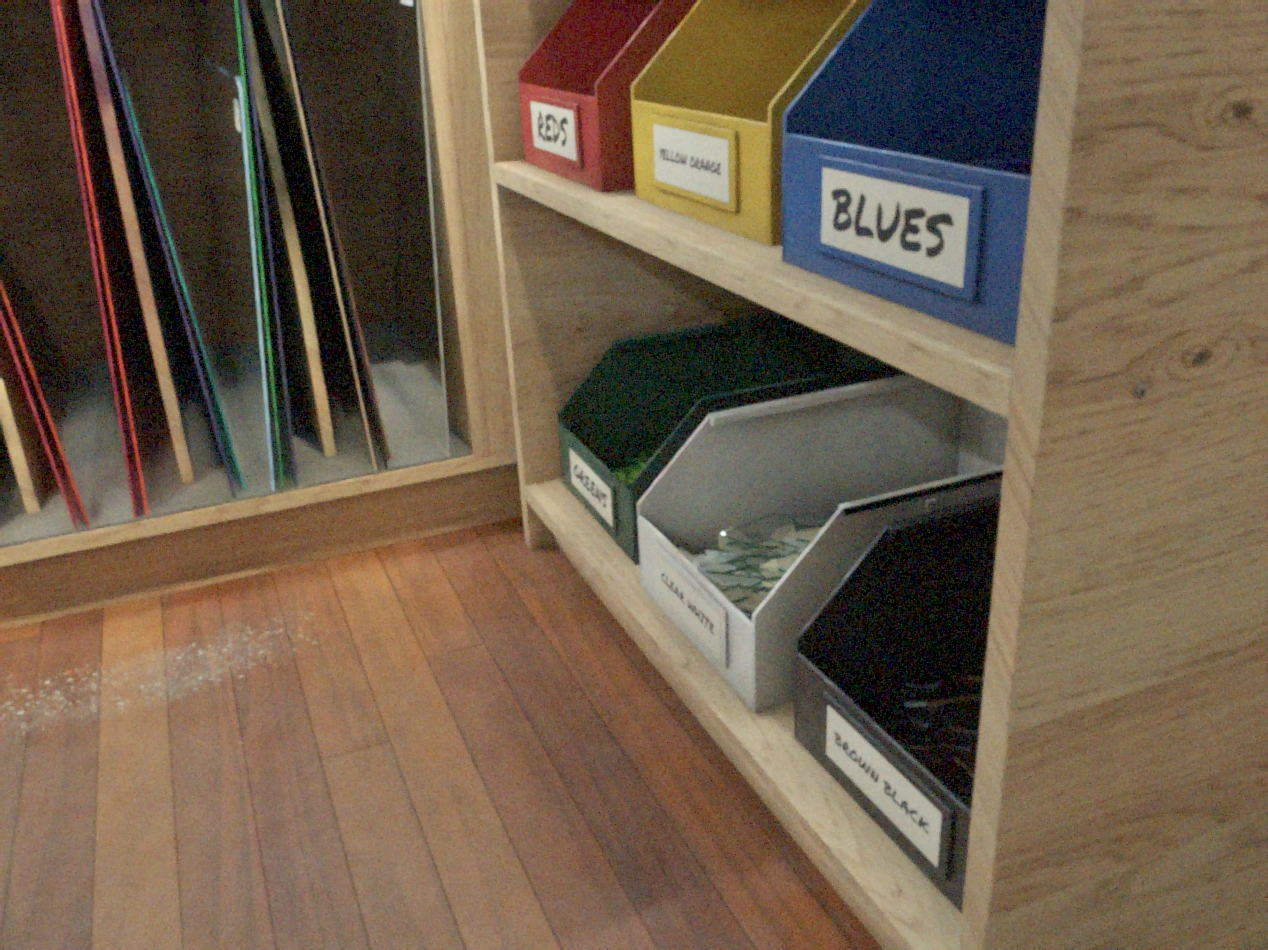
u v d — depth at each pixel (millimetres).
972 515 766
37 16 1450
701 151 733
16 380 1172
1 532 1104
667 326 1206
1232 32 404
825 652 764
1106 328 431
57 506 1155
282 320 1433
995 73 655
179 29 1517
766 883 768
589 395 1179
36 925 764
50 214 1536
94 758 932
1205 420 473
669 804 846
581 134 905
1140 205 416
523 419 1179
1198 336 453
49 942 750
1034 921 555
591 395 1180
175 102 1547
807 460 1011
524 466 1199
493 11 1021
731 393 1002
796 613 795
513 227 1101
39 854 829
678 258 719
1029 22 652
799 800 725
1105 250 417
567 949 723
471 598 1148
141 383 1472
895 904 641
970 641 820
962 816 610
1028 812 521
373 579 1195
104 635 1115
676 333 1184
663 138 784
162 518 1128
